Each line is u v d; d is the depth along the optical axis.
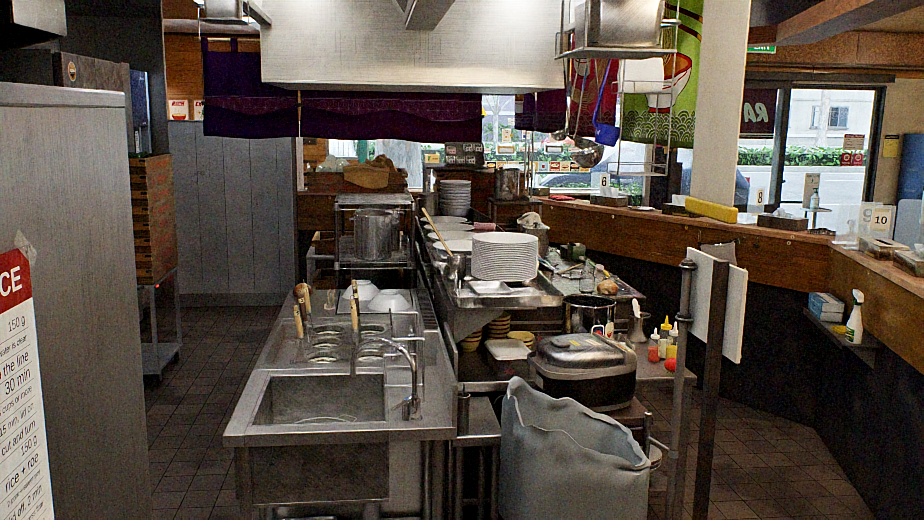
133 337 0.937
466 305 2.712
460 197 4.515
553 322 3.404
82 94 0.772
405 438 2.189
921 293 2.798
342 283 4.821
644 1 0.874
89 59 4.569
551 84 3.186
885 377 3.198
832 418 3.851
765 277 4.260
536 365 2.582
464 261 3.173
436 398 2.422
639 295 3.451
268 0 2.993
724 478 3.561
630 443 2.250
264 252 6.513
